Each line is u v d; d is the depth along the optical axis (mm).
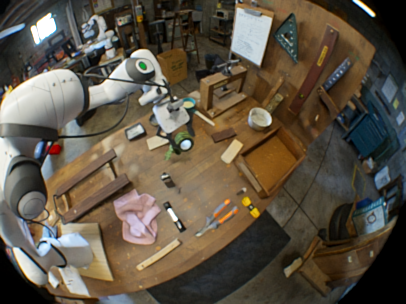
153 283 298
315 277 447
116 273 301
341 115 1607
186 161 614
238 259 909
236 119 748
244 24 552
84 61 2947
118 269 316
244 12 495
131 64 318
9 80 1022
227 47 3315
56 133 160
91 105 302
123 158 620
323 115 468
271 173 555
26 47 1164
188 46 3432
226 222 457
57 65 1501
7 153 64
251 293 619
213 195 525
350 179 1158
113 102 395
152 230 434
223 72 660
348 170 1258
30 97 96
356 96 1104
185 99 789
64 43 1336
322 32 279
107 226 429
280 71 582
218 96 724
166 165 603
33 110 103
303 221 1028
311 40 348
